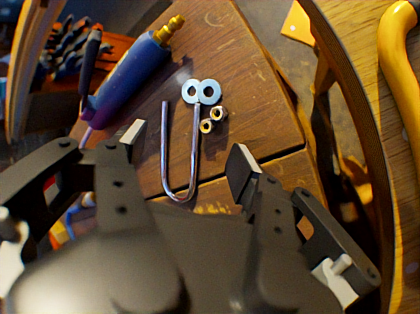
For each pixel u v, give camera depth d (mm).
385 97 82
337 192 665
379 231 179
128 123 201
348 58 90
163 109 163
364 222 410
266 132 130
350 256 51
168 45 145
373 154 115
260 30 848
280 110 121
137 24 1237
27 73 390
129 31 1295
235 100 135
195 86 146
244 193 95
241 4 846
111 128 221
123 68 144
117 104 176
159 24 150
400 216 89
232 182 110
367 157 175
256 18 836
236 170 108
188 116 159
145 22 1194
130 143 78
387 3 60
